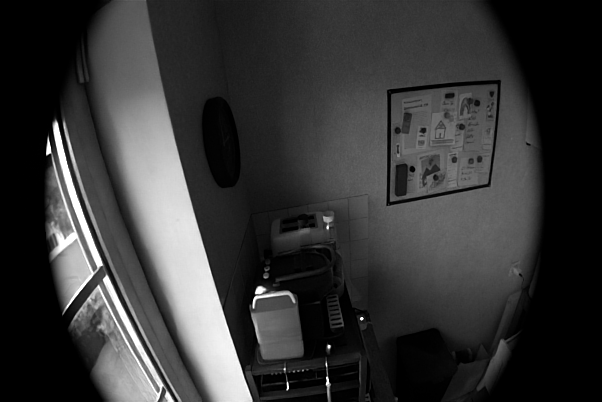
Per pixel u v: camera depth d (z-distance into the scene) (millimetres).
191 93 577
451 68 913
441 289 1308
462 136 1002
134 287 525
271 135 998
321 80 929
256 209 1116
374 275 1260
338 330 716
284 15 848
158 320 598
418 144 1012
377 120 985
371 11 846
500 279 1311
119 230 499
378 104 963
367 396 922
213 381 736
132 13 389
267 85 932
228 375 724
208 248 590
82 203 423
